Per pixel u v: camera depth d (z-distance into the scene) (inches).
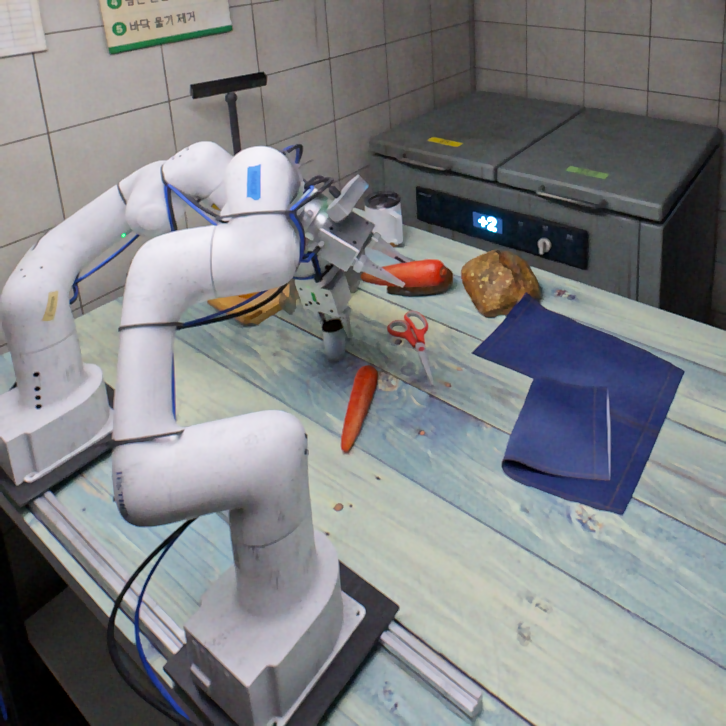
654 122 82.89
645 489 34.73
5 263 47.38
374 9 79.55
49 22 48.25
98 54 51.56
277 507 23.81
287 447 24.12
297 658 24.28
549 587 29.72
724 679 26.08
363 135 80.22
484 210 70.23
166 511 22.51
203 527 32.83
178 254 25.98
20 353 34.70
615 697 25.52
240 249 26.55
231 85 57.33
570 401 40.75
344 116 76.91
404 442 38.01
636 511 33.46
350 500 34.27
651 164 69.00
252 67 64.64
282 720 23.93
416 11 86.91
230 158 38.11
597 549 31.48
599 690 25.76
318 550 27.59
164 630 27.51
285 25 67.72
